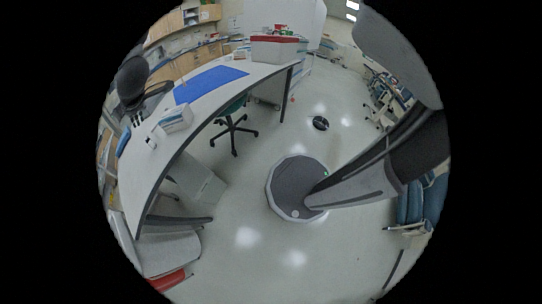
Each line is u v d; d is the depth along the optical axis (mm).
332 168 1064
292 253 683
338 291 385
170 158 221
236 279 513
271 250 693
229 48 1884
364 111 1717
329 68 2880
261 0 432
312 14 525
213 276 485
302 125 1304
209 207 814
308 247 708
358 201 250
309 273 573
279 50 434
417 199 374
